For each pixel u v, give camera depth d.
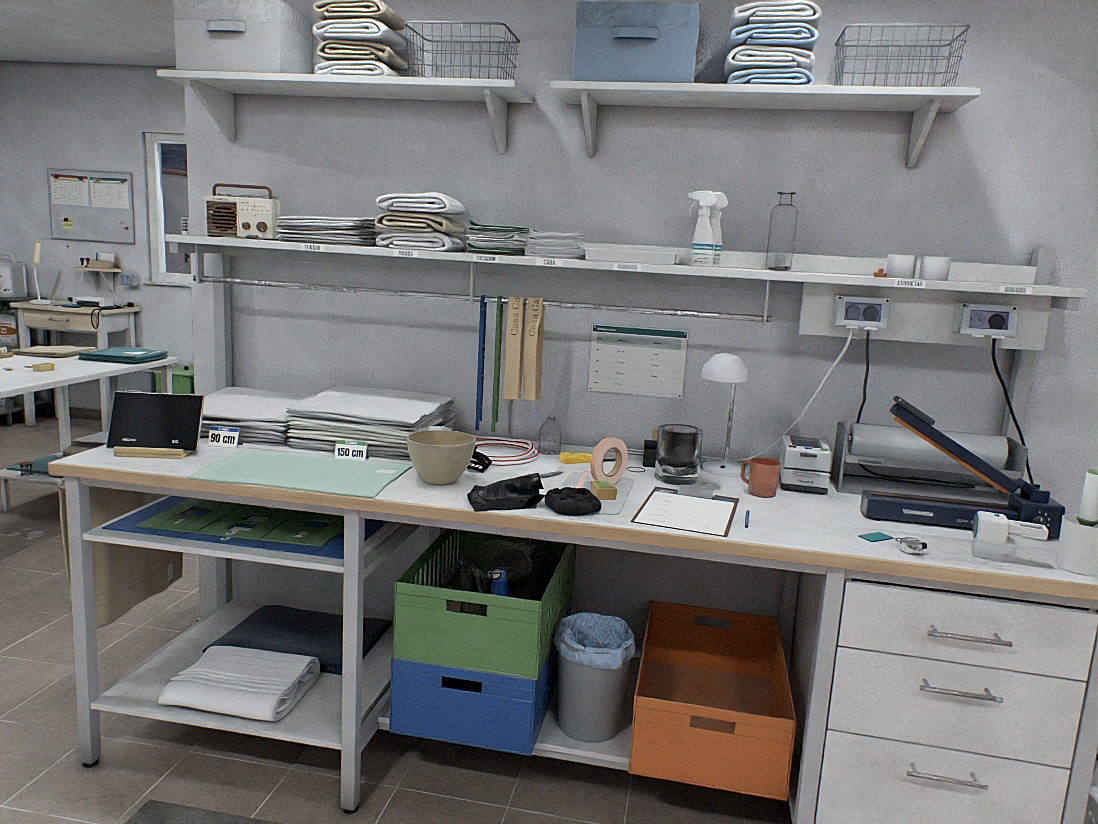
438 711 2.217
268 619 2.828
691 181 2.483
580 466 2.425
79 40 5.120
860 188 2.398
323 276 2.760
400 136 2.625
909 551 1.849
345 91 2.525
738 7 2.186
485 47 2.526
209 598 3.075
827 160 2.401
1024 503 2.004
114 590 2.531
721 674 2.655
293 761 2.434
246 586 3.036
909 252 2.405
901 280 2.142
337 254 2.676
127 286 6.143
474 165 2.597
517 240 2.414
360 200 2.688
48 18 4.605
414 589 2.164
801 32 2.171
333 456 2.381
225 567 2.945
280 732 2.235
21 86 6.010
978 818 1.903
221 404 2.570
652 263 2.279
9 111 6.064
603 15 2.216
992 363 2.417
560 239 2.588
